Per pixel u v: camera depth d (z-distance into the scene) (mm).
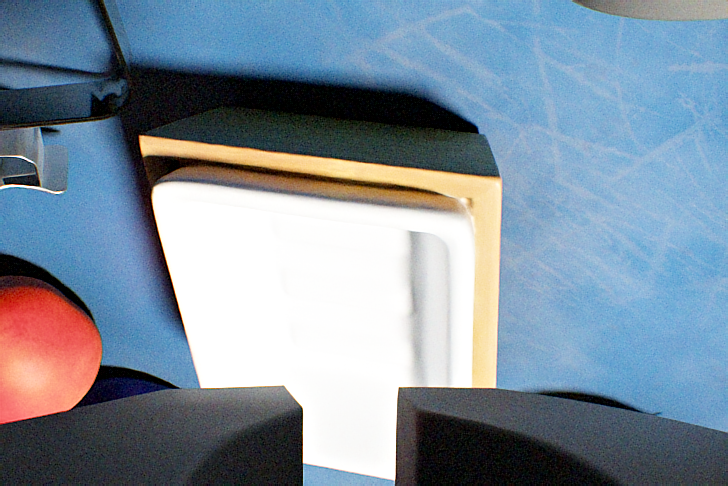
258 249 288
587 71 246
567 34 240
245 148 247
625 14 94
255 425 74
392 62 260
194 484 61
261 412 81
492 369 278
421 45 254
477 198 236
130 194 324
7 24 288
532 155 268
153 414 82
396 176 238
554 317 309
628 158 260
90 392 392
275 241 288
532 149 267
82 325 356
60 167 298
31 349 339
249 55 271
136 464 61
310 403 318
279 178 247
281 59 269
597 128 257
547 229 285
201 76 281
